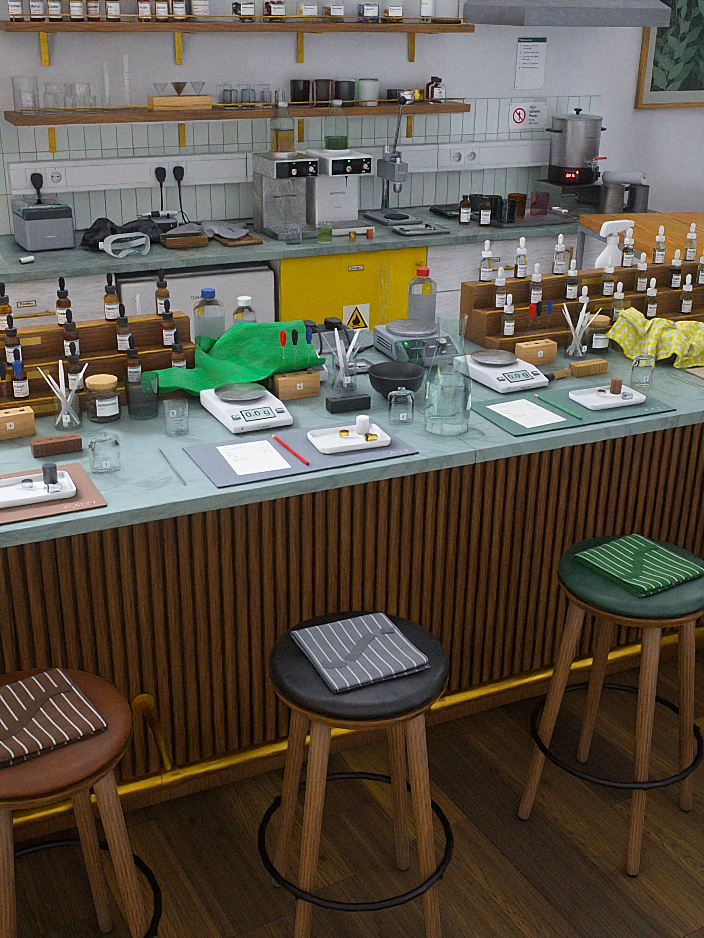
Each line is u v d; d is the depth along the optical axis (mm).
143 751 2495
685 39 5030
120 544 2280
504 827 2525
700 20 5028
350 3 4326
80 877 2362
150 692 2442
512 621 2841
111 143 4120
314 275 4025
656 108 5126
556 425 2319
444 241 4172
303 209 4208
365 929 2242
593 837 2499
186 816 2544
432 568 2680
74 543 2234
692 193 5399
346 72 4422
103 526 1909
